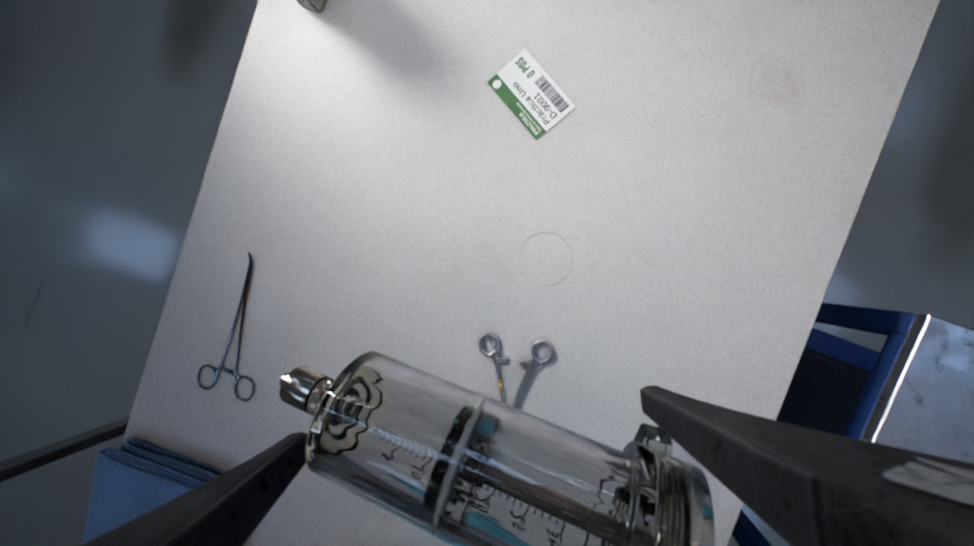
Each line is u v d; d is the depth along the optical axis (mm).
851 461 52
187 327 496
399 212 455
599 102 423
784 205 396
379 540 458
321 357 469
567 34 428
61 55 1427
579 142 426
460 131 445
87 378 1407
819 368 839
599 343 422
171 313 499
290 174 475
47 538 1430
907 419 438
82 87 1413
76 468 1412
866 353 915
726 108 404
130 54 1384
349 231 464
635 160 417
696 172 408
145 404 504
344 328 465
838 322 558
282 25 478
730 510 403
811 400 841
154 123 1369
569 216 427
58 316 1426
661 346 413
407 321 453
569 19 428
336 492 466
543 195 431
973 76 1013
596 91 423
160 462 477
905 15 381
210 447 490
